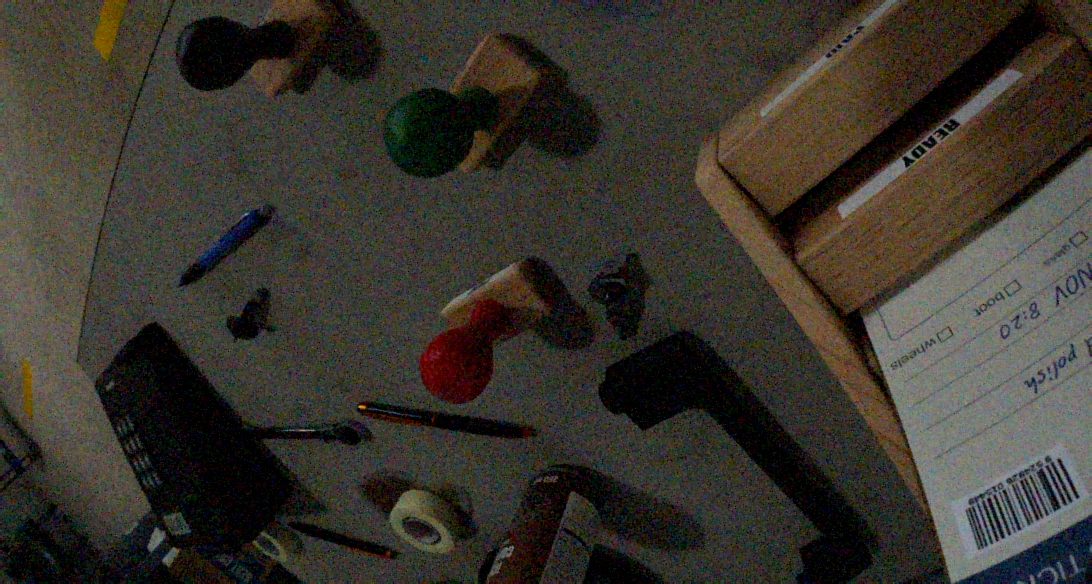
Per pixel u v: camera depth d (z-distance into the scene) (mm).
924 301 163
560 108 247
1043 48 133
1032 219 142
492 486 379
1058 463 95
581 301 290
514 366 322
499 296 280
